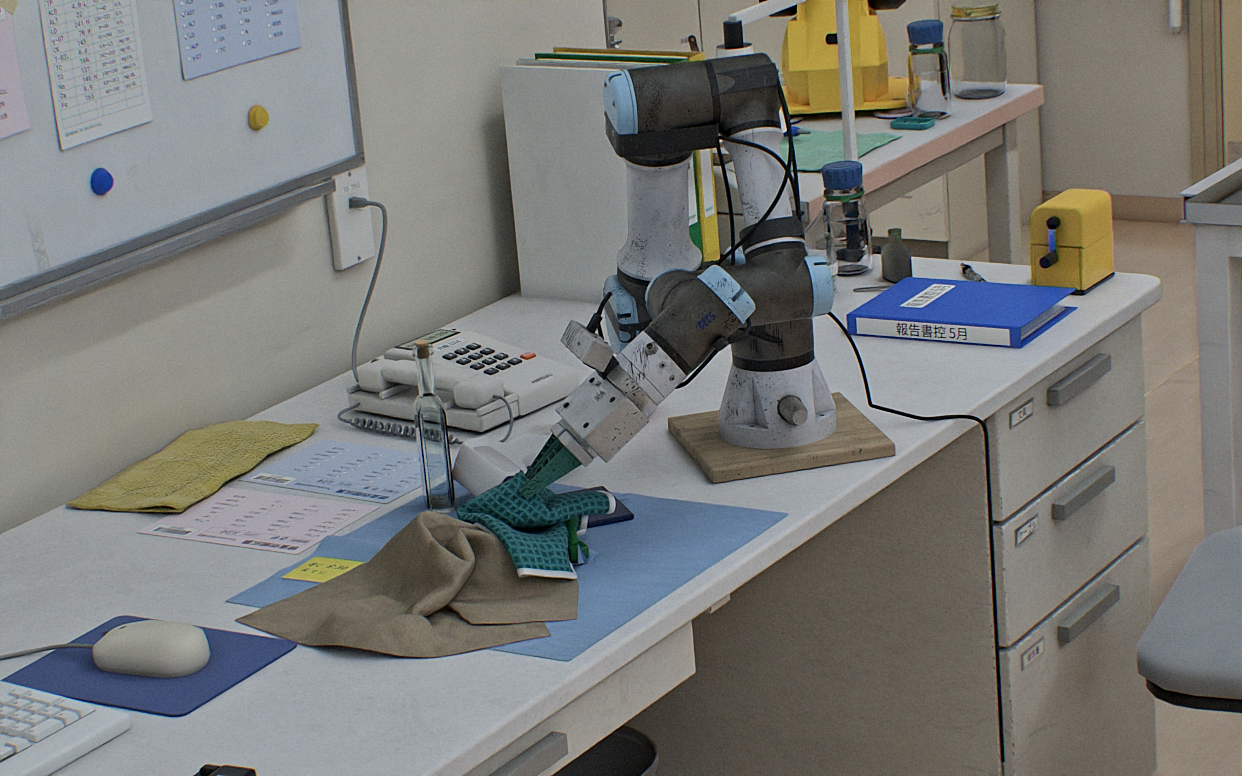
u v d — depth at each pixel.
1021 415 3.396
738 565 2.855
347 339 3.633
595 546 2.929
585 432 2.811
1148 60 6.680
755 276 2.938
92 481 3.269
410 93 3.696
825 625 3.556
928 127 4.350
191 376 3.393
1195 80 6.620
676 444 3.221
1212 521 4.193
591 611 2.762
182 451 3.319
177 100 3.310
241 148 3.410
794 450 3.120
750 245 2.960
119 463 3.303
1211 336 4.109
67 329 3.214
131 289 3.294
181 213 3.332
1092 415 3.572
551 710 2.595
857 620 3.529
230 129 3.390
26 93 3.109
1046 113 6.856
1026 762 3.499
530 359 3.442
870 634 3.524
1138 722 3.784
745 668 3.641
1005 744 3.469
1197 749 4.056
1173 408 5.480
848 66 3.852
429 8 3.713
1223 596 3.372
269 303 3.500
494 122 3.855
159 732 2.574
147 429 3.338
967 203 6.586
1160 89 6.685
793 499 3.017
